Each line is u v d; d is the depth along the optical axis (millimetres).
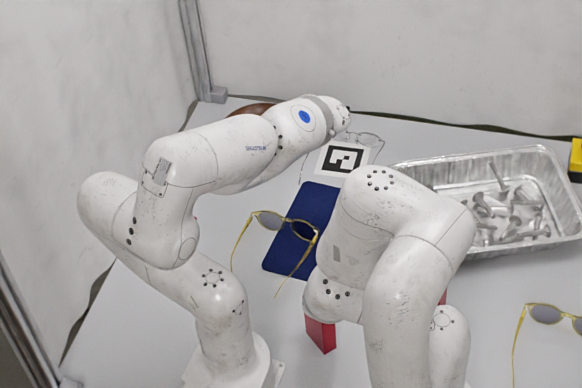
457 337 1119
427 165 1637
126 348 1469
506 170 1665
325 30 1704
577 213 1538
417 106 1789
